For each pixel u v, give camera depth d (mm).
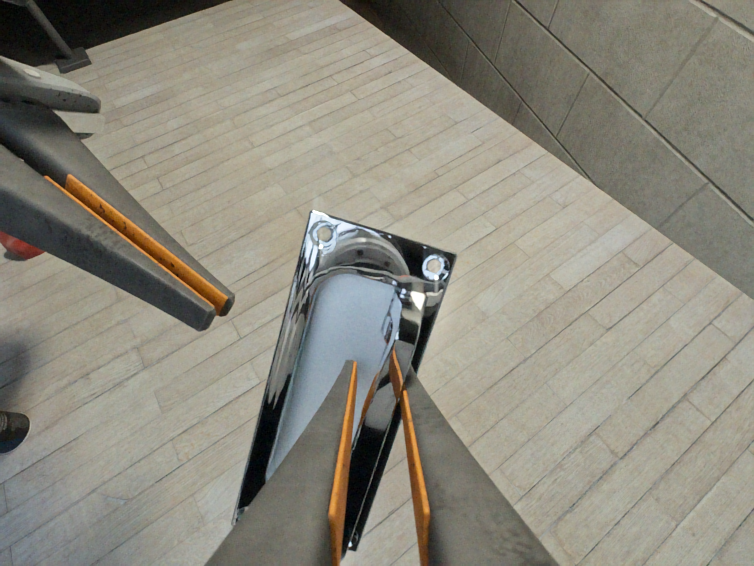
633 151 819
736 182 642
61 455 379
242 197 549
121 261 125
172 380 415
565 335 426
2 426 364
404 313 115
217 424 389
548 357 414
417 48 1790
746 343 414
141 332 445
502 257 482
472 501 67
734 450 361
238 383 410
